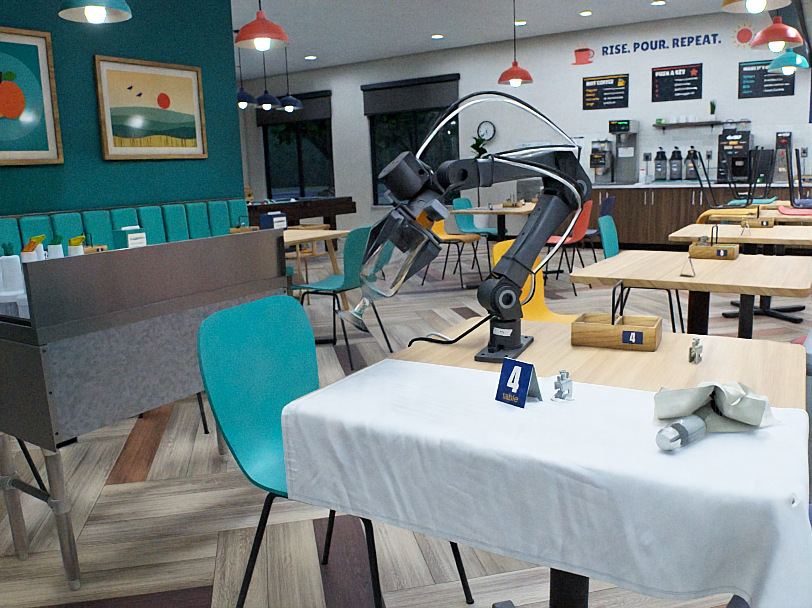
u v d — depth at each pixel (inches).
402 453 37.87
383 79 441.51
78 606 69.27
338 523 85.50
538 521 34.13
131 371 73.13
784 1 132.35
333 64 455.39
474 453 35.44
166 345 76.90
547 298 228.67
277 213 185.17
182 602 69.84
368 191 464.83
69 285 66.95
